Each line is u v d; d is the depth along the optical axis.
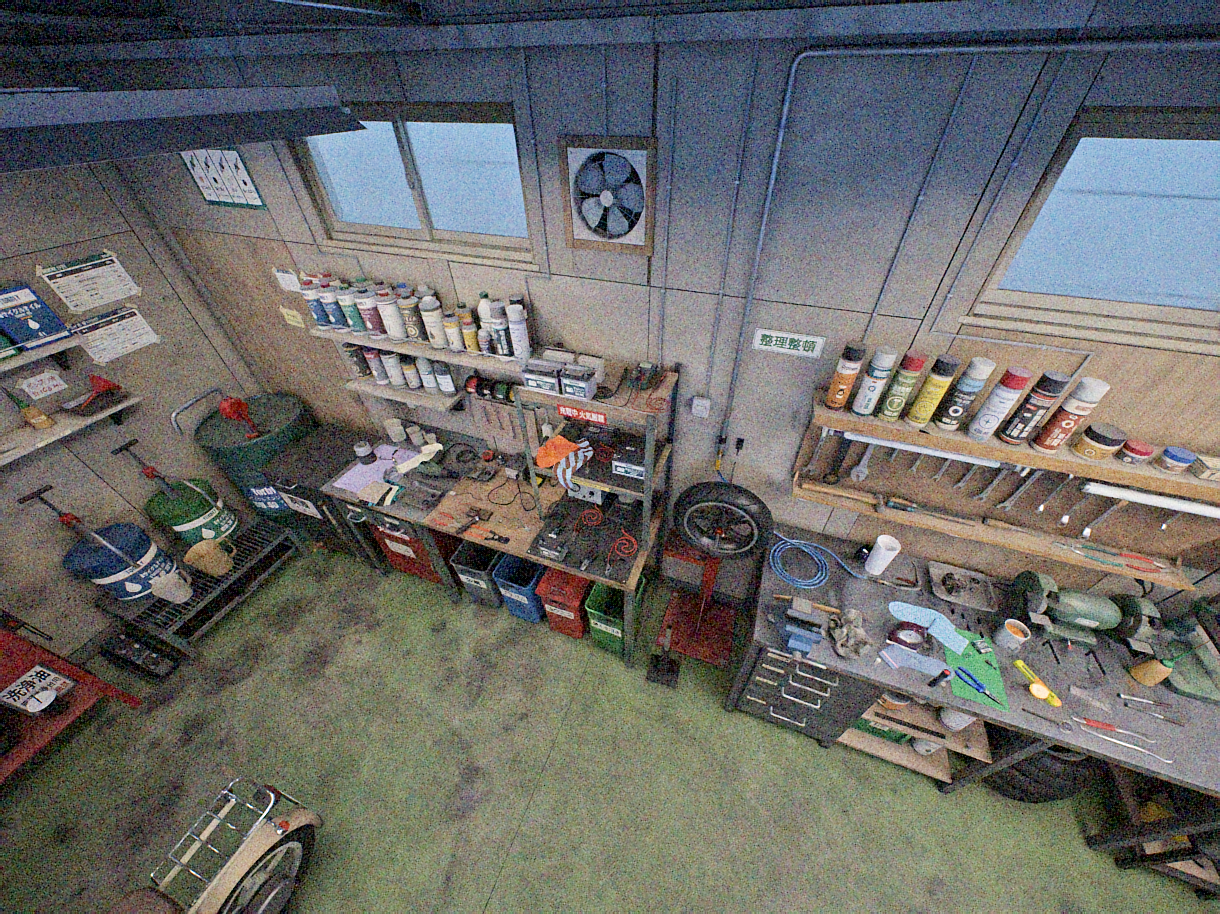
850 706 1.780
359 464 2.481
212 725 2.244
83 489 2.328
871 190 1.217
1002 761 1.678
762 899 1.755
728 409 1.783
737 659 2.475
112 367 2.327
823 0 1.025
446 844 1.888
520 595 2.432
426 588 2.836
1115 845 1.777
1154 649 1.617
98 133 0.760
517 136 1.447
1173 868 1.720
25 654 1.878
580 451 1.953
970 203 1.162
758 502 1.809
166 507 2.518
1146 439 1.367
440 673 2.431
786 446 1.847
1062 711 1.495
